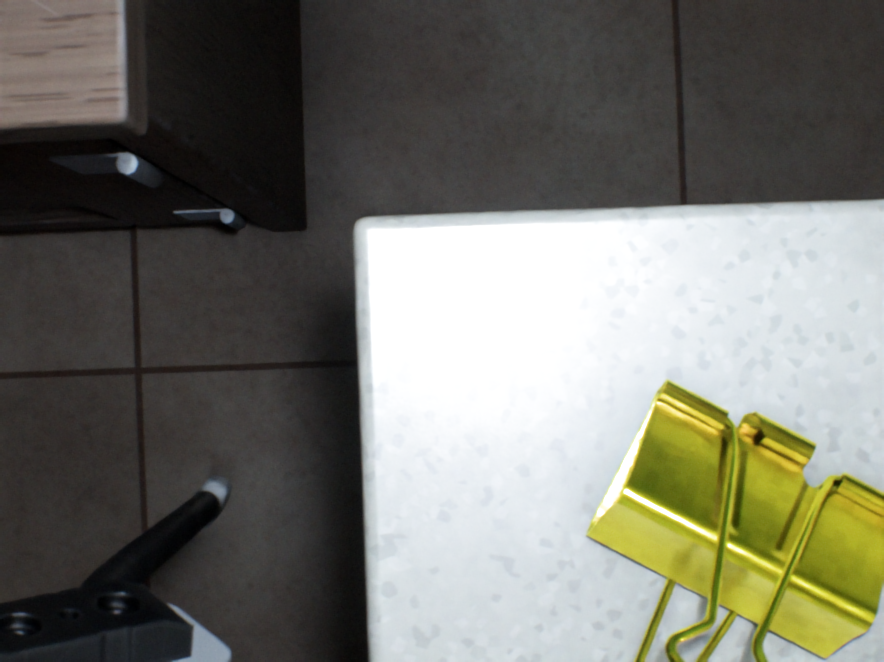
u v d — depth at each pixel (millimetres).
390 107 1159
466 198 1159
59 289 1159
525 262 400
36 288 1159
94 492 1159
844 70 1159
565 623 400
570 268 400
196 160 656
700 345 400
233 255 1159
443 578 400
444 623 400
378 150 1159
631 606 400
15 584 1159
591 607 400
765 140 1159
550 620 400
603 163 1159
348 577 1159
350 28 1159
